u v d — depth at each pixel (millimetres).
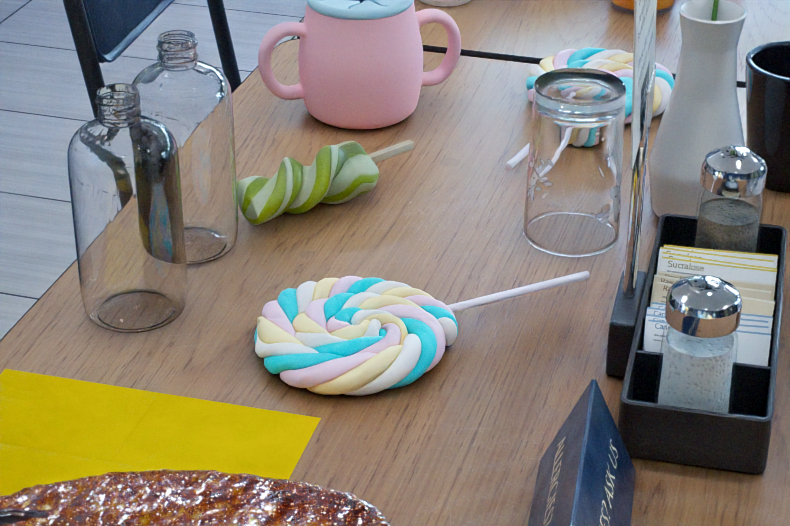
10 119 2973
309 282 948
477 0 1391
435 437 853
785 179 1082
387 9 1131
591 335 938
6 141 2895
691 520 795
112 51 1697
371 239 1034
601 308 963
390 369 879
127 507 796
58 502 800
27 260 2533
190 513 792
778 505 805
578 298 973
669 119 1025
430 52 1294
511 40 1315
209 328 944
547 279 992
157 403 879
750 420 809
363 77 1141
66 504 799
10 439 850
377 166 1122
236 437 852
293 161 1042
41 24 3368
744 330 871
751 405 863
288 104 1209
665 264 935
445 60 1198
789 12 1369
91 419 866
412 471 828
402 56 1147
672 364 821
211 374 903
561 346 928
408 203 1076
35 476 823
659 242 963
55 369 907
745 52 1295
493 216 1060
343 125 1165
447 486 817
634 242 889
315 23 1144
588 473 749
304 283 946
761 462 820
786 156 1072
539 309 962
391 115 1164
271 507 796
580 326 946
